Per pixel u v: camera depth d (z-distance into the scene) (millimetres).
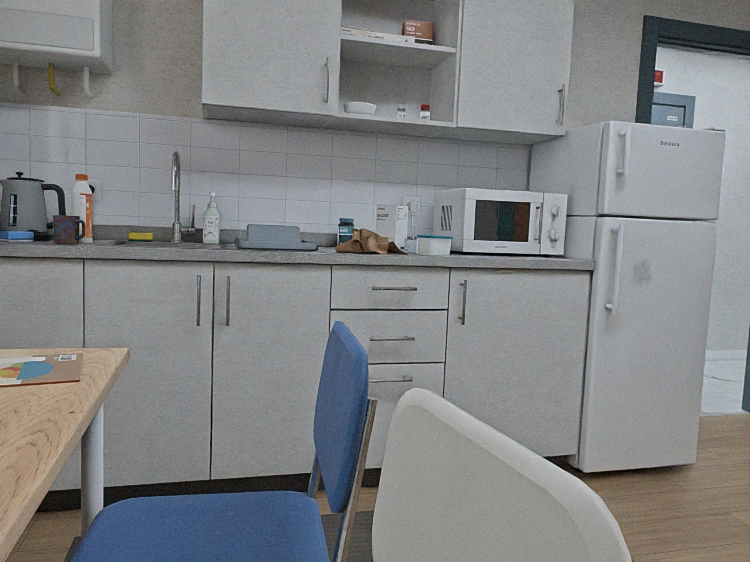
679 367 2486
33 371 988
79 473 1959
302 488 2235
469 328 2272
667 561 1863
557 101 2537
